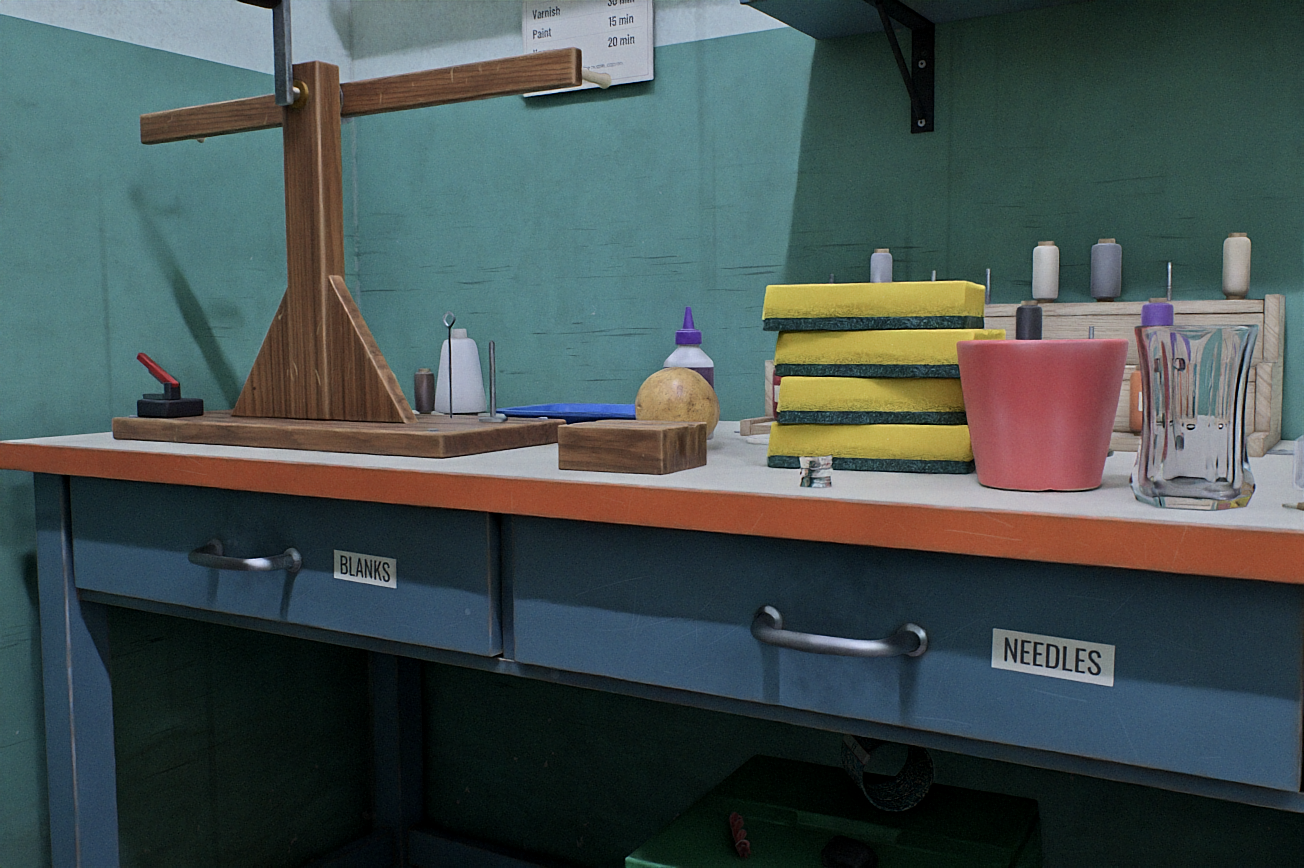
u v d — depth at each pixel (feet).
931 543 2.377
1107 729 2.318
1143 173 3.843
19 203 4.248
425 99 3.676
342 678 5.640
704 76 4.626
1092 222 3.934
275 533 3.485
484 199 5.217
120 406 4.612
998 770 4.224
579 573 2.937
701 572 2.759
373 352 3.747
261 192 5.146
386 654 5.412
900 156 4.250
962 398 2.891
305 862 5.485
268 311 5.199
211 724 5.019
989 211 4.103
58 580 4.040
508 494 2.916
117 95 4.557
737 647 2.725
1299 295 3.642
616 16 4.769
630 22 4.738
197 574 3.678
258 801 5.243
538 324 5.115
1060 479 2.523
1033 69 3.995
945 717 2.484
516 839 5.378
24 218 4.266
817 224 4.430
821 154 4.402
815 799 3.547
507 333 5.204
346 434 3.502
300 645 5.416
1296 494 2.482
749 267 4.585
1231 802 3.840
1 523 4.232
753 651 2.704
